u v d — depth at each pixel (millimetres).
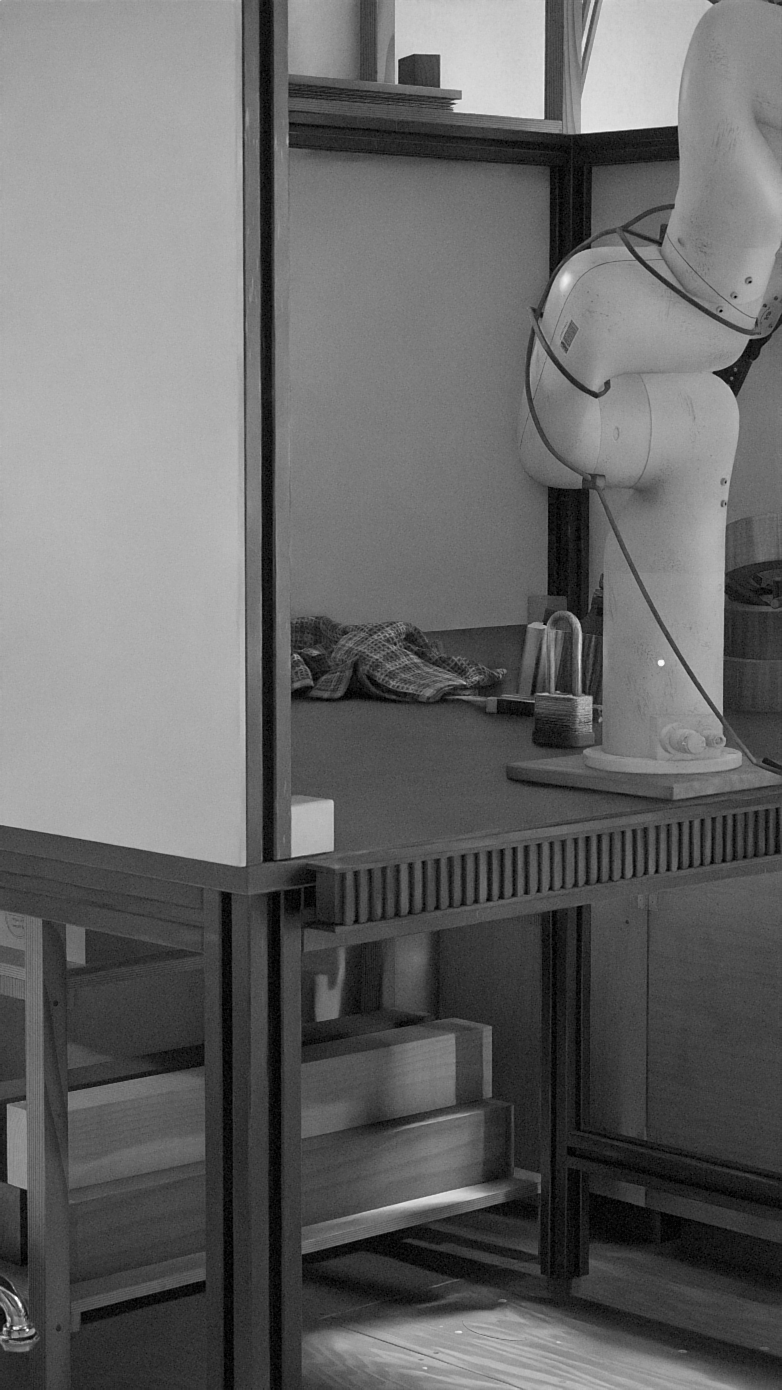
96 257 2029
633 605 2346
